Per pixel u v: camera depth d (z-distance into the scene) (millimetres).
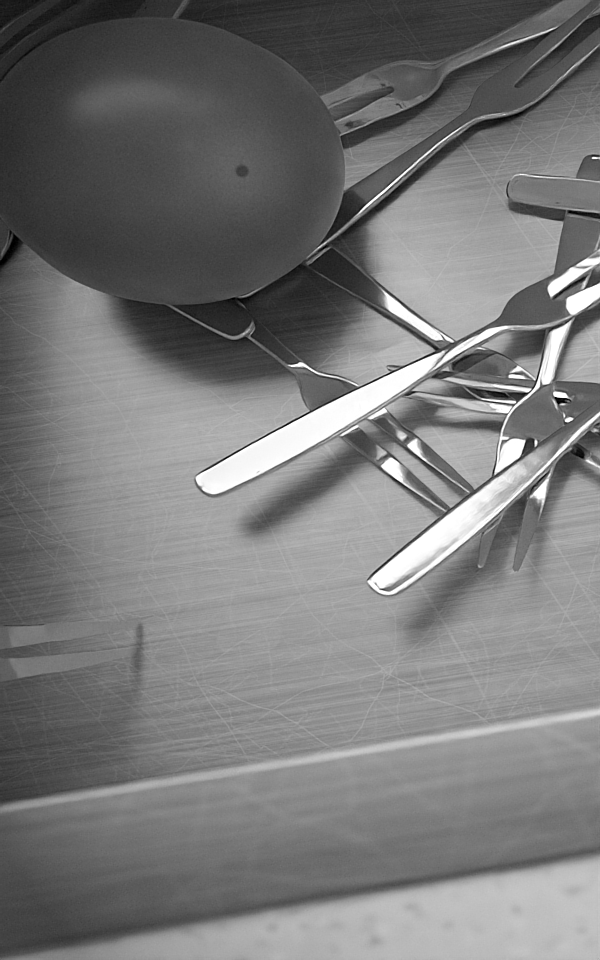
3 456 369
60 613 358
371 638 356
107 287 339
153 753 348
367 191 387
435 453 366
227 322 375
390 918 130
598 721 133
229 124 316
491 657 355
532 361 378
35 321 380
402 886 129
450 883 131
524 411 364
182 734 349
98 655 339
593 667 355
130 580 360
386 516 366
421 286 384
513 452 360
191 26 328
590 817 130
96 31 320
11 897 128
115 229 318
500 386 369
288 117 328
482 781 131
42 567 361
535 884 131
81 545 363
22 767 347
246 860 129
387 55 404
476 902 130
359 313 382
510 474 353
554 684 354
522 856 129
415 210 390
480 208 391
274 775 131
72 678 353
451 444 371
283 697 352
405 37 406
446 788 131
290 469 369
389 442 371
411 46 405
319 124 339
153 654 355
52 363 377
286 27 407
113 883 128
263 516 365
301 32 406
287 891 128
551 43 402
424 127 398
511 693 353
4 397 374
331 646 356
